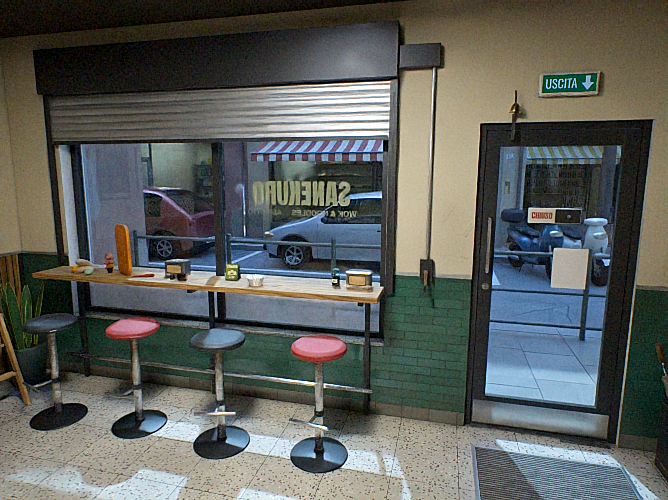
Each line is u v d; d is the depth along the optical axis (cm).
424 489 258.7
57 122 367.6
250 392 365.1
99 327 394.1
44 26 344.4
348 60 295.4
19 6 303.8
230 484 262.1
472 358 318.9
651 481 266.4
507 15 277.6
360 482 264.3
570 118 277.5
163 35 337.1
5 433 312.7
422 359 324.6
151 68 332.1
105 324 391.9
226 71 317.8
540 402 312.1
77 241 400.0
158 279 337.4
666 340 282.6
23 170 389.2
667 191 270.4
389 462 282.9
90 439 306.1
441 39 289.1
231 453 289.2
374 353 333.3
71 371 409.6
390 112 298.8
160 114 342.7
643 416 292.9
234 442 299.9
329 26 295.2
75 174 390.1
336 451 290.8
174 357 378.9
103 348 396.5
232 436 306.3
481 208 301.8
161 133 344.9
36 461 282.3
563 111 277.9
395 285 321.2
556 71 275.5
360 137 306.9
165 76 330.2
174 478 267.0
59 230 382.5
